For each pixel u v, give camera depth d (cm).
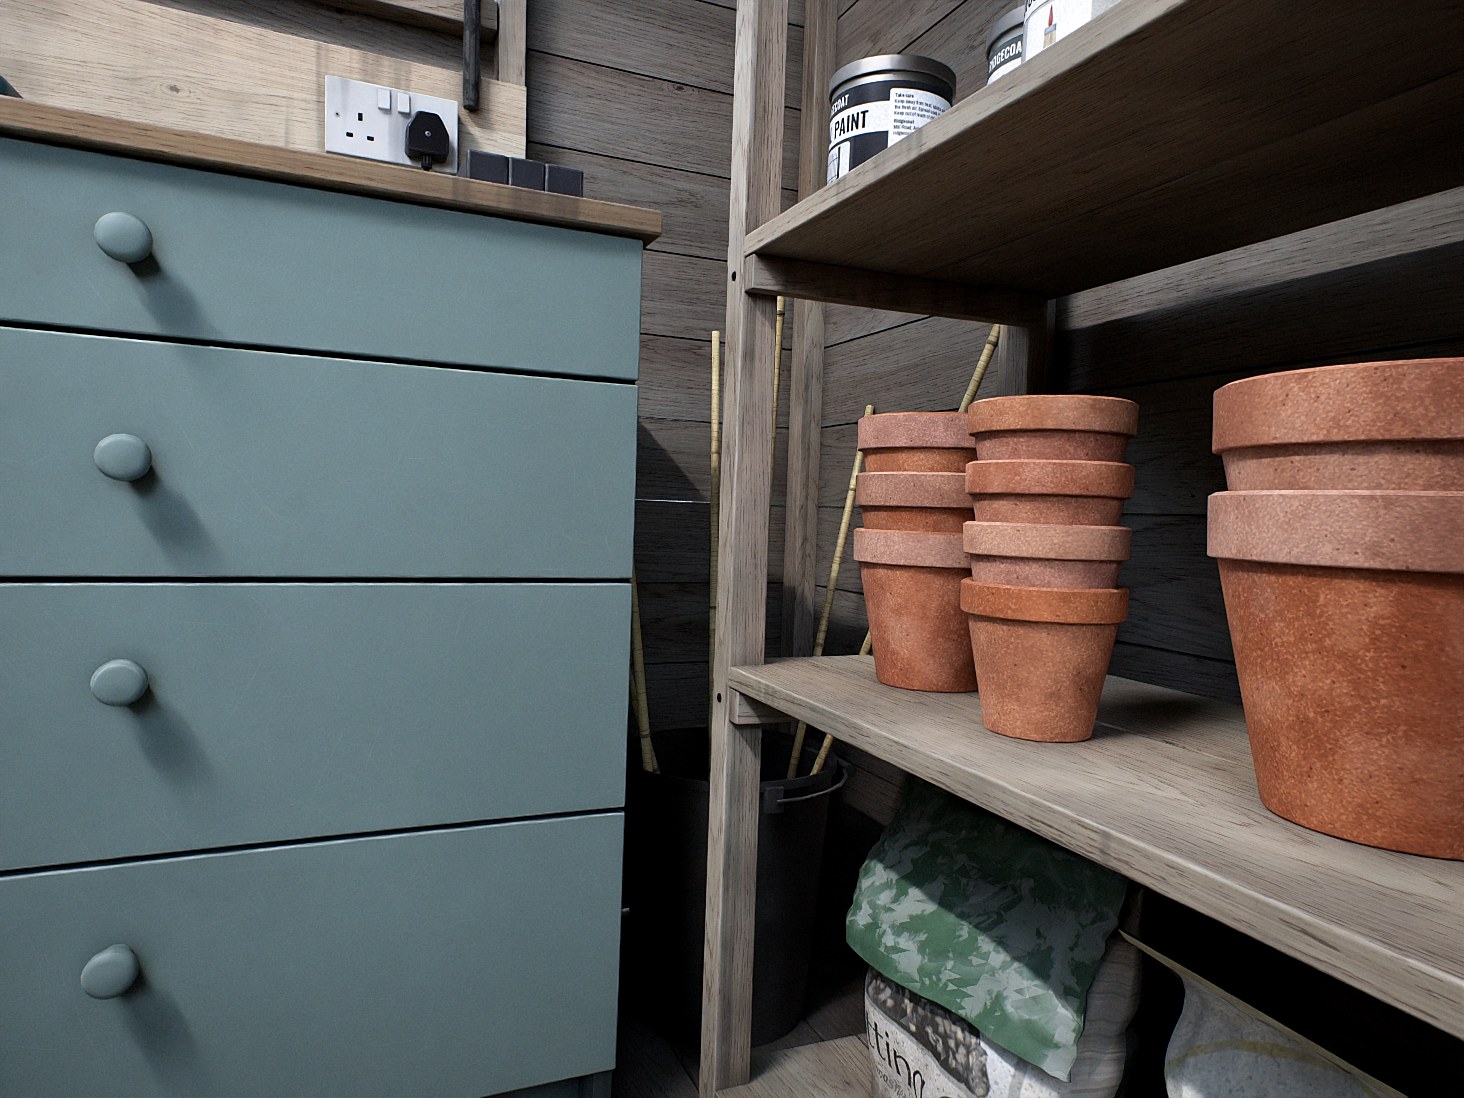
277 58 113.6
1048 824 45.9
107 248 69.1
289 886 78.3
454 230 80.9
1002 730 59.5
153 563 73.7
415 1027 82.7
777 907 106.4
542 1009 86.9
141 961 74.6
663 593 140.7
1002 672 58.7
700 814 103.6
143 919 74.5
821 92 142.2
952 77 74.3
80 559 71.9
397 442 79.9
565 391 85.1
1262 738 45.4
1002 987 64.2
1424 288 66.4
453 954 83.6
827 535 142.2
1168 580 85.0
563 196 83.1
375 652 80.0
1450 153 55.1
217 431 74.9
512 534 83.9
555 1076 87.6
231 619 75.8
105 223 68.9
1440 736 39.5
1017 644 57.7
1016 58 65.3
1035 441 56.9
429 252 80.3
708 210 140.8
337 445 78.2
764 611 83.0
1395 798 40.7
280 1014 78.6
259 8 117.6
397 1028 82.1
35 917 71.9
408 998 82.3
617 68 134.7
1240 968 78.2
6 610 70.4
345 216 77.7
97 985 70.8
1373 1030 68.8
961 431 70.1
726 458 83.1
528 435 84.0
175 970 75.5
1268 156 55.8
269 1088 78.5
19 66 104.5
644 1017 110.8
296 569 77.4
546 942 86.7
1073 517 56.6
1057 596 56.1
